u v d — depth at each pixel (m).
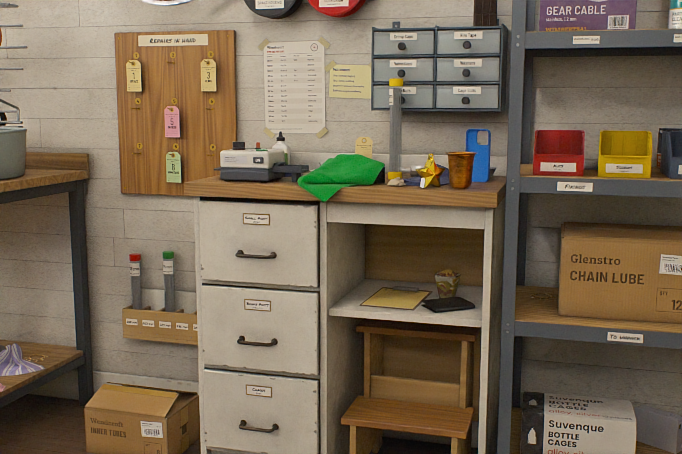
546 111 2.432
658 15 2.306
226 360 2.336
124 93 2.800
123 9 2.773
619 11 2.127
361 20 2.548
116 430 2.554
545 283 2.510
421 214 2.127
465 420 2.287
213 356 2.346
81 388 2.984
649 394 2.472
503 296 2.109
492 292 2.164
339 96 2.602
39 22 2.874
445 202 2.069
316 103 2.627
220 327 2.325
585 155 2.419
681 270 2.053
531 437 2.198
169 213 2.843
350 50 2.572
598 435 2.151
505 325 2.119
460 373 2.359
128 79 2.763
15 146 2.556
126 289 2.938
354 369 2.570
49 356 2.887
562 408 2.220
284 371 2.289
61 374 2.828
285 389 2.297
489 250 2.091
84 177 2.864
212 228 2.285
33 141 2.955
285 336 2.272
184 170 2.780
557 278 2.498
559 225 2.471
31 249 3.029
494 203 2.034
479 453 2.182
